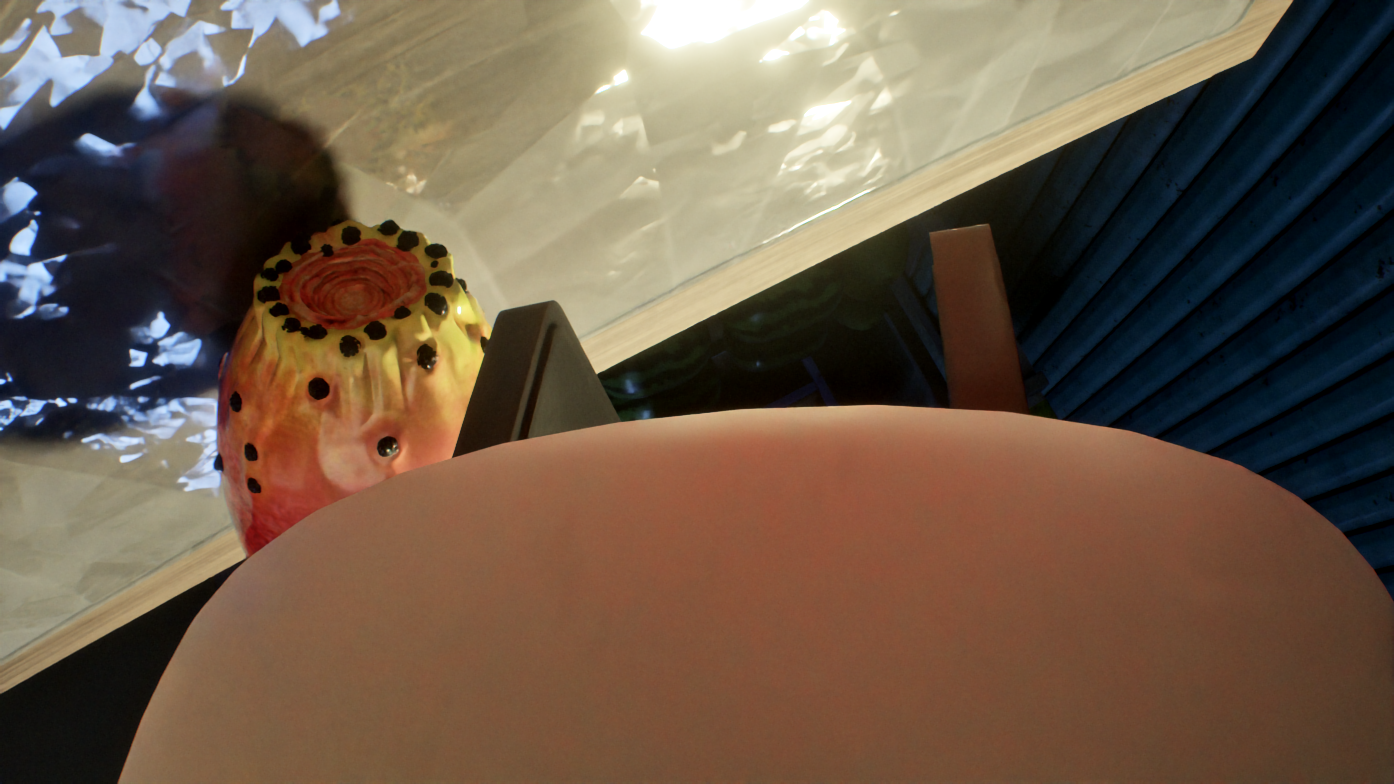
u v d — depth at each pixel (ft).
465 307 0.443
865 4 0.516
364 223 0.479
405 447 0.422
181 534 0.707
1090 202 5.484
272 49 0.336
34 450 0.479
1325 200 3.514
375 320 0.409
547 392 0.219
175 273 0.425
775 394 13.933
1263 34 0.871
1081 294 6.169
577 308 0.714
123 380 0.477
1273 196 3.832
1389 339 3.448
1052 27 0.647
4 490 0.494
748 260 0.795
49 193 0.326
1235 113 3.831
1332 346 3.869
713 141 0.585
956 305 0.189
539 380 0.218
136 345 0.456
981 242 0.199
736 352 7.143
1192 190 4.459
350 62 0.368
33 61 0.266
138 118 0.324
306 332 0.393
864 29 0.542
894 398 12.740
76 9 0.260
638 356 6.206
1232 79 3.711
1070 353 6.741
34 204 0.325
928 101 0.673
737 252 0.766
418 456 0.428
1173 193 4.639
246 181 0.398
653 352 6.217
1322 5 2.964
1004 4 0.585
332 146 0.410
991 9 0.584
